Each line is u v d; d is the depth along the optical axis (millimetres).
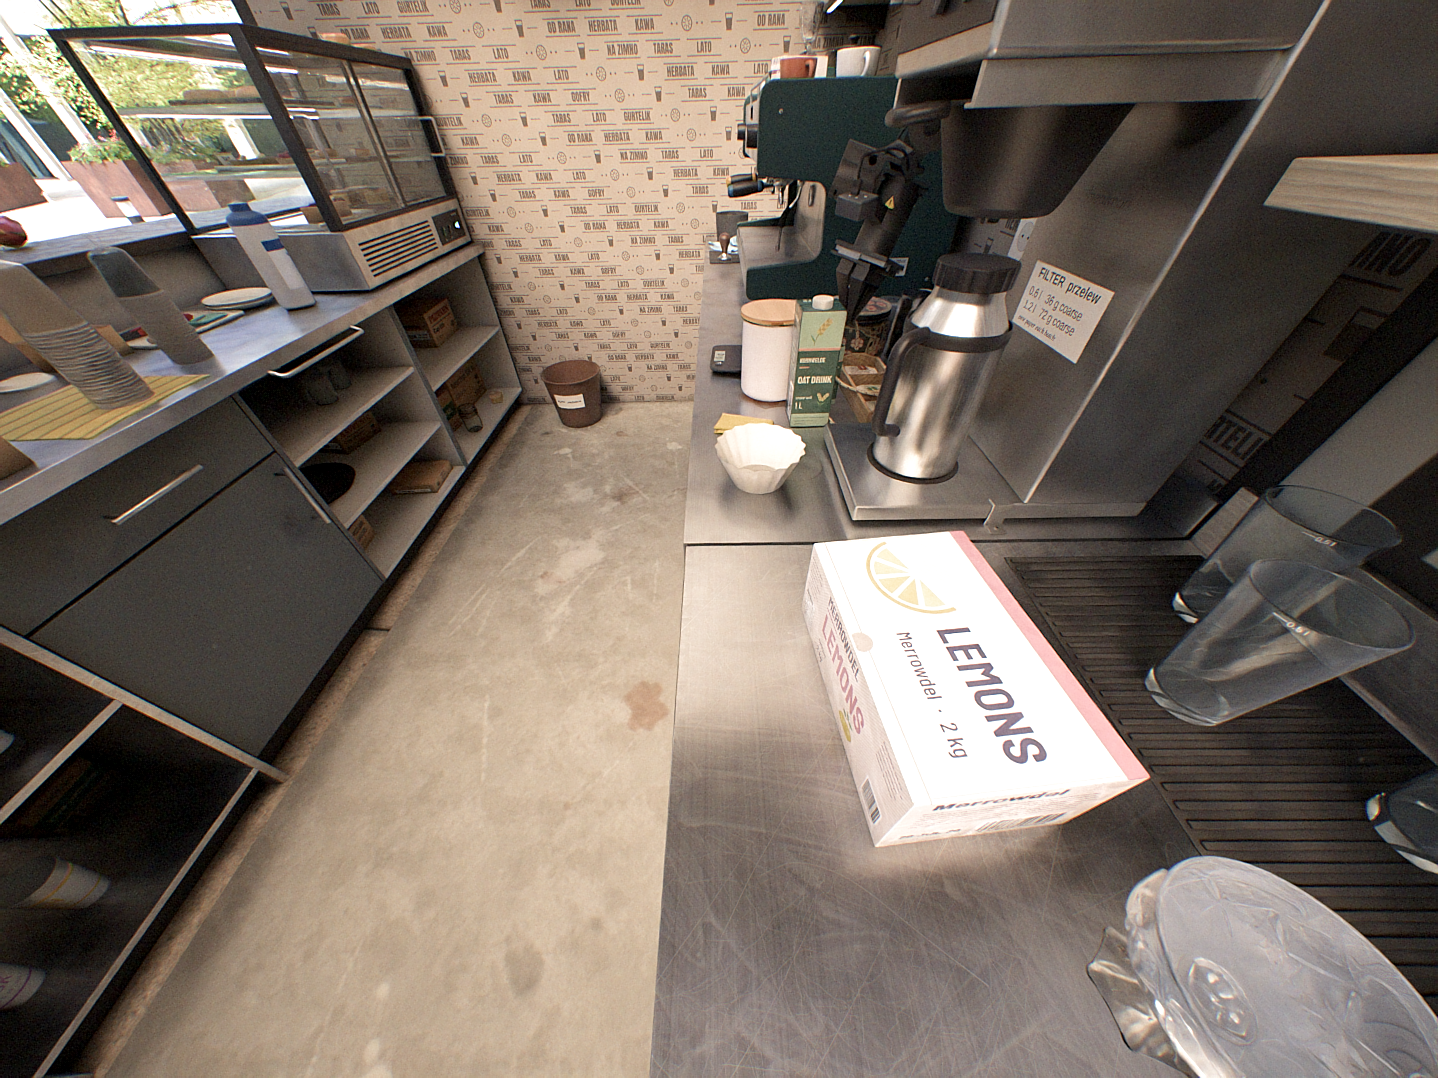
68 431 884
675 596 1685
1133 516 619
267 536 1209
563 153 2023
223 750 1082
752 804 377
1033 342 581
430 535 1973
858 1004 291
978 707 322
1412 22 306
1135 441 535
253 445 1176
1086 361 498
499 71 1845
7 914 944
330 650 1400
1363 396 438
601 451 2444
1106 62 326
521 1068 848
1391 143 349
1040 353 569
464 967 952
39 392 1028
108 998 915
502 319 2519
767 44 1789
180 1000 925
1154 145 418
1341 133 345
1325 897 323
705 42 1786
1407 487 415
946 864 344
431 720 1352
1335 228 387
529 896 1037
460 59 1822
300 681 1299
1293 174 311
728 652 485
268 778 1209
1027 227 899
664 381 2767
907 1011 288
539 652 1518
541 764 1252
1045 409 561
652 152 2019
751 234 1573
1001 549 590
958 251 1179
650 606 1652
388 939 988
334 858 1100
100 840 1040
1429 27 307
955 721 315
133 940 913
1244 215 381
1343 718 414
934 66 397
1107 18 305
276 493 1235
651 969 943
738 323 1272
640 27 1760
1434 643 391
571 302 2456
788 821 367
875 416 582
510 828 1139
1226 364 470
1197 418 514
